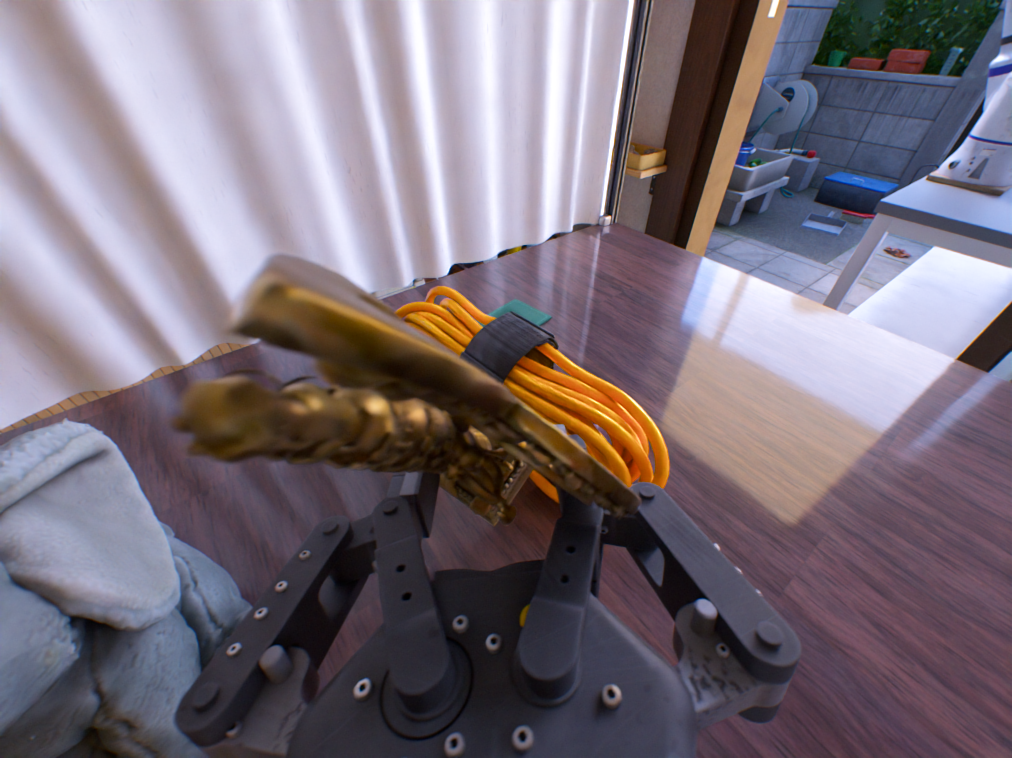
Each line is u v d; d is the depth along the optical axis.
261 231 0.499
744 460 0.398
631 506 0.087
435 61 0.517
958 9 2.617
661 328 0.565
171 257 0.458
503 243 0.746
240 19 0.380
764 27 0.949
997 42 2.431
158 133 0.386
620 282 0.662
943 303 1.677
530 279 0.671
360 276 0.611
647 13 0.622
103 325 0.442
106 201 0.399
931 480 0.379
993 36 2.434
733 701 0.083
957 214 1.109
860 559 0.324
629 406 0.297
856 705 0.255
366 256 0.604
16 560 0.154
